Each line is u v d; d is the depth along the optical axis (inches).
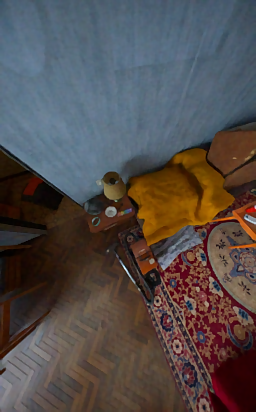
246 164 37.04
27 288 50.13
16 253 57.16
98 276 52.03
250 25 20.20
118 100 21.25
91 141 26.02
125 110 23.38
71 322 44.68
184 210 44.19
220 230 61.54
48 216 66.83
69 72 15.66
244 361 37.47
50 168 27.39
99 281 51.11
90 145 26.79
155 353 40.54
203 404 35.21
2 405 35.63
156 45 17.14
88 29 13.44
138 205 48.27
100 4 12.44
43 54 13.56
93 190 44.26
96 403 35.63
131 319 44.92
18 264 53.41
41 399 36.09
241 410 28.34
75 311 46.26
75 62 15.14
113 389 36.88
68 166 29.21
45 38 12.74
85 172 33.80
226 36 20.04
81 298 48.25
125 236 58.92
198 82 25.10
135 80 19.74
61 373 38.57
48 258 55.90
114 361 39.74
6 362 39.87
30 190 52.97
